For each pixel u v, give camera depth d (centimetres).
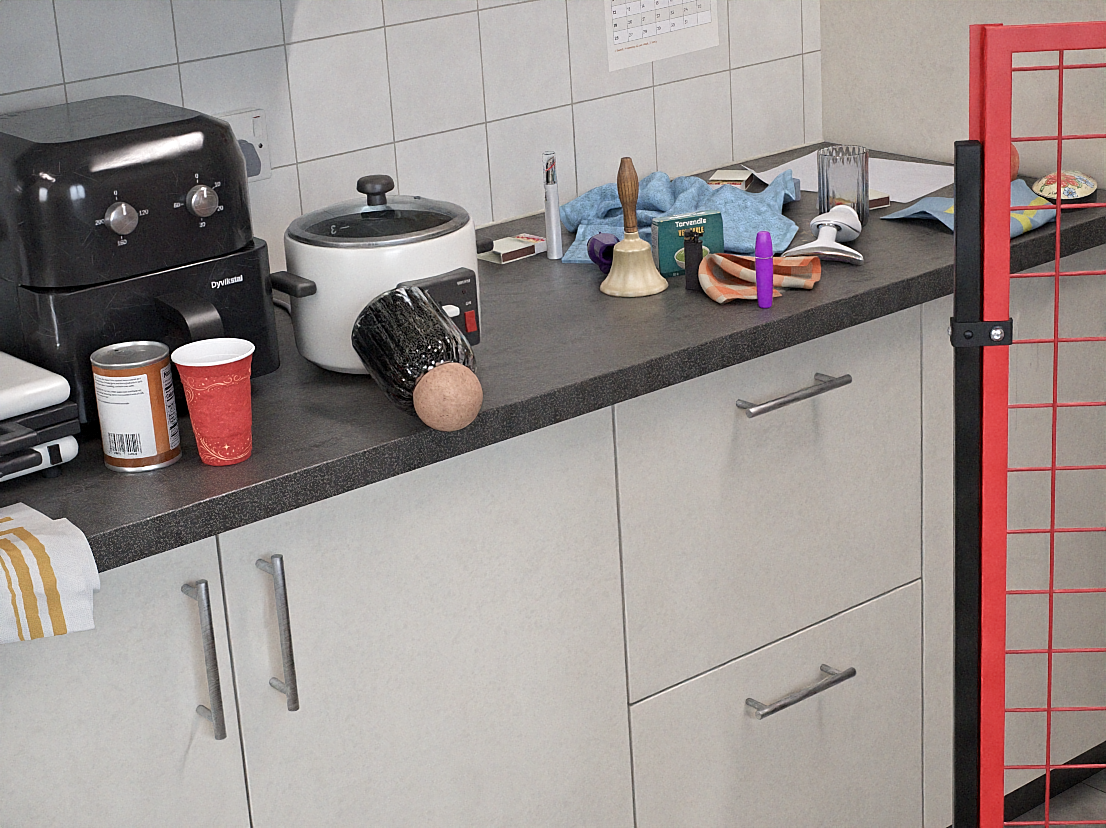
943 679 282.0
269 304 223.2
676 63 305.4
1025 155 297.7
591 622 238.6
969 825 167.7
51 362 210.7
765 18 314.5
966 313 154.0
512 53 286.4
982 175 152.2
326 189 272.4
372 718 221.6
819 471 257.3
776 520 254.3
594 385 225.8
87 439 216.2
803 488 256.1
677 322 242.4
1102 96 285.0
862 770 275.4
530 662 234.0
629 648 243.3
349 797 222.0
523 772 237.1
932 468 270.8
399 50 274.7
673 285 256.9
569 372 227.5
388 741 223.6
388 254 222.3
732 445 246.7
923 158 312.8
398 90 276.0
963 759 165.8
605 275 262.9
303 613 212.9
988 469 157.8
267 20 261.5
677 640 248.1
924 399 266.8
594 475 233.9
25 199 207.2
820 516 259.2
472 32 281.4
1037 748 299.3
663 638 246.5
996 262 152.6
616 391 228.0
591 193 280.3
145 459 205.8
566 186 297.5
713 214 259.9
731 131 315.2
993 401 156.0
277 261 270.1
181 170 213.0
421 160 280.8
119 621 199.6
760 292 244.7
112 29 248.7
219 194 216.1
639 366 229.3
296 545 210.5
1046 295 277.8
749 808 262.9
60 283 209.3
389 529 217.5
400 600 220.5
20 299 212.1
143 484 202.9
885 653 273.1
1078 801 314.3
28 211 207.4
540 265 269.1
